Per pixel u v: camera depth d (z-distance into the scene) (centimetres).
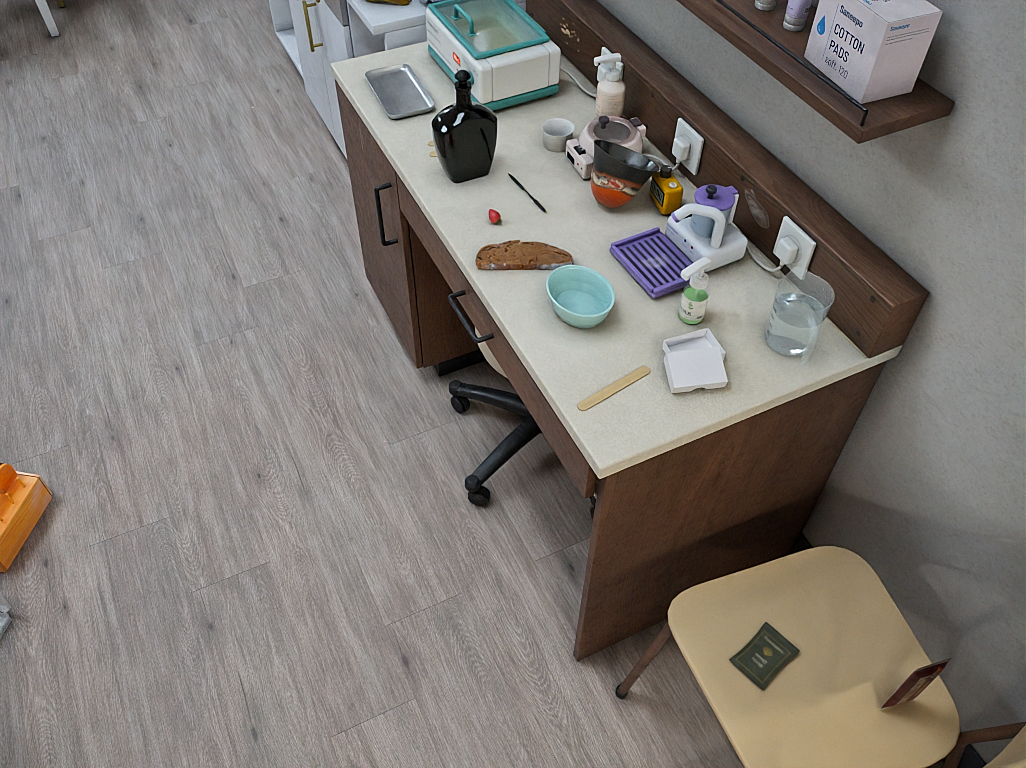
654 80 181.3
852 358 148.0
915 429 154.7
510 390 241.9
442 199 175.0
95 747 178.9
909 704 140.3
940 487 153.8
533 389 150.1
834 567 156.5
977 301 133.1
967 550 152.9
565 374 145.1
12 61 351.9
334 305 262.9
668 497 153.1
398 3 218.0
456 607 199.7
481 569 206.0
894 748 135.9
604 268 162.1
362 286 268.4
